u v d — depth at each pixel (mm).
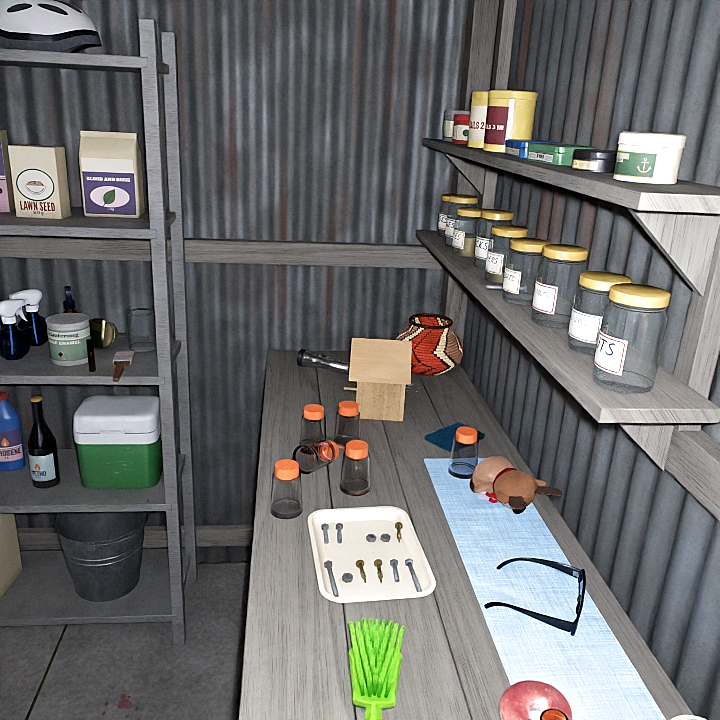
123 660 2126
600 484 1315
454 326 2254
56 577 2296
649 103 1152
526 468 1532
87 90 1972
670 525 1079
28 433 2318
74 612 2145
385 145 2114
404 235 2218
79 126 2014
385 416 1731
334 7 1960
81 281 2157
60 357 1911
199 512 2499
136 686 2034
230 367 2303
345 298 2260
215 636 2240
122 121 2010
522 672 965
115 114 2002
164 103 1929
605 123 1308
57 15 1646
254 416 2374
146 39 1594
